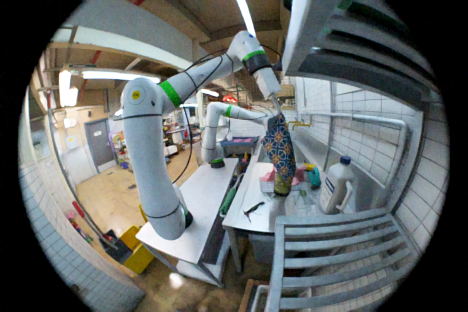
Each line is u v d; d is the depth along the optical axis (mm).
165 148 3788
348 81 122
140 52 722
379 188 208
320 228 208
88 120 2253
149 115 210
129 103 177
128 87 167
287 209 463
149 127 217
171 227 279
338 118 537
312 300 65
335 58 96
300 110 1423
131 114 185
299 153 1263
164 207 263
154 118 224
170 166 3200
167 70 3334
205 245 415
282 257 166
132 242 728
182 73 361
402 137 116
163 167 272
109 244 390
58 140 1170
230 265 774
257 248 627
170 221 276
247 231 399
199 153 1897
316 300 62
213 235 843
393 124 147
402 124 112
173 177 2542
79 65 559
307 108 1122
